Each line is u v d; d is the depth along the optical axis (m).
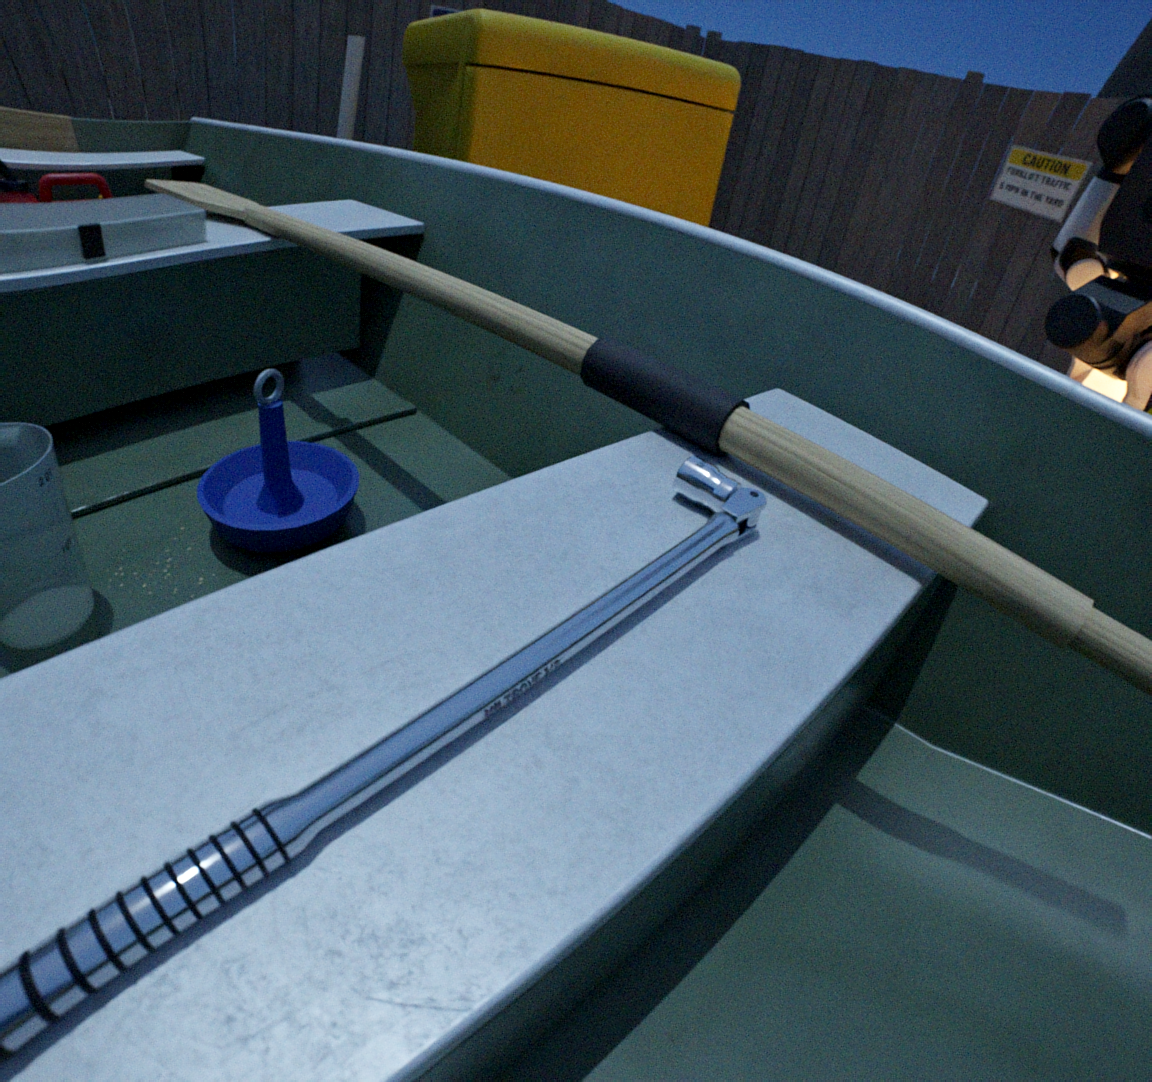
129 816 0.212
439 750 0.265
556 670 0.310
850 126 3.996
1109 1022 0.342
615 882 0.228
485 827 0.240
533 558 0.375
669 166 1.719
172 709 0.254
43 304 0.718
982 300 3.825
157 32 2.325
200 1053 0.158
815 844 0.493
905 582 0.411
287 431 0.959
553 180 1.605
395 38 3.013
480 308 0.628
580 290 0.875
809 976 0.394
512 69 1.424
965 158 3.560
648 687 0.310
